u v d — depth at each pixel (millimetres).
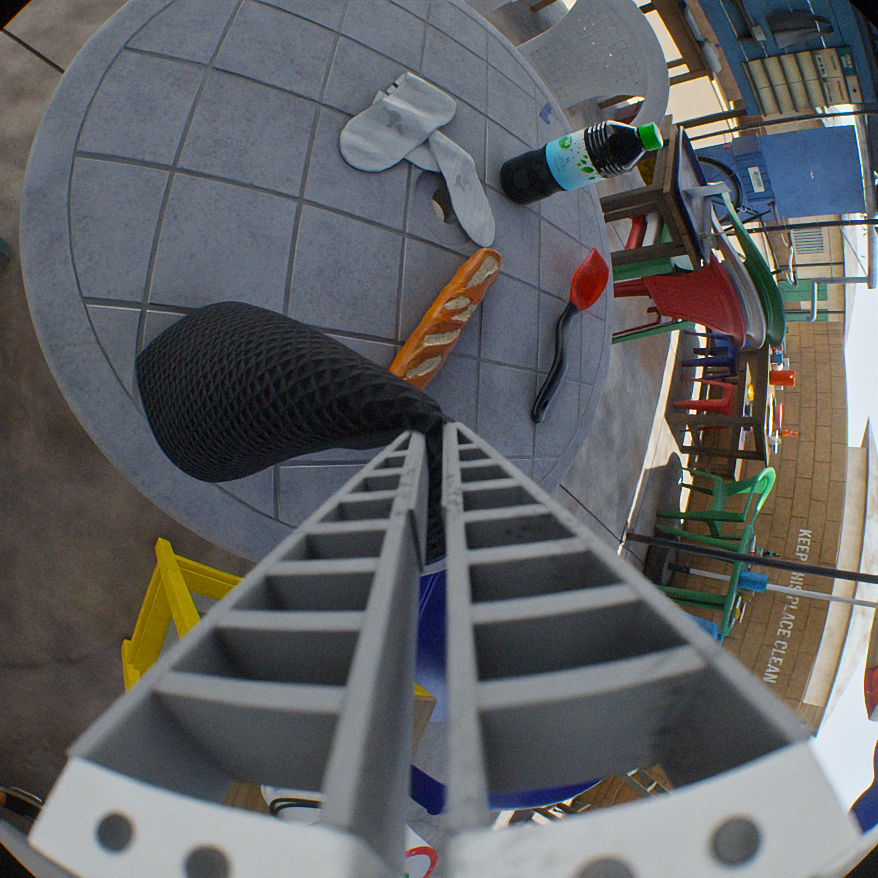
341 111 320
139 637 677
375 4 320
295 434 158
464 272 410
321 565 62
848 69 1117
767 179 1945
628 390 2327
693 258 974
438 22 381
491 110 451
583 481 2019
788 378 2290
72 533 685
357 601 62
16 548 591
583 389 611
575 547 59
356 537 72
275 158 287
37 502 630
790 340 3328
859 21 782
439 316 384
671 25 1387
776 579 2580
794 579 2472
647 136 328
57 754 578
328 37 295
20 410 599
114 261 220
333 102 313
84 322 212
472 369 452
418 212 393
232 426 175
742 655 2481
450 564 59
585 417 619
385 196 362
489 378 471
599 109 2118
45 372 633
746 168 1970
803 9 983
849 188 1840
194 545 881
